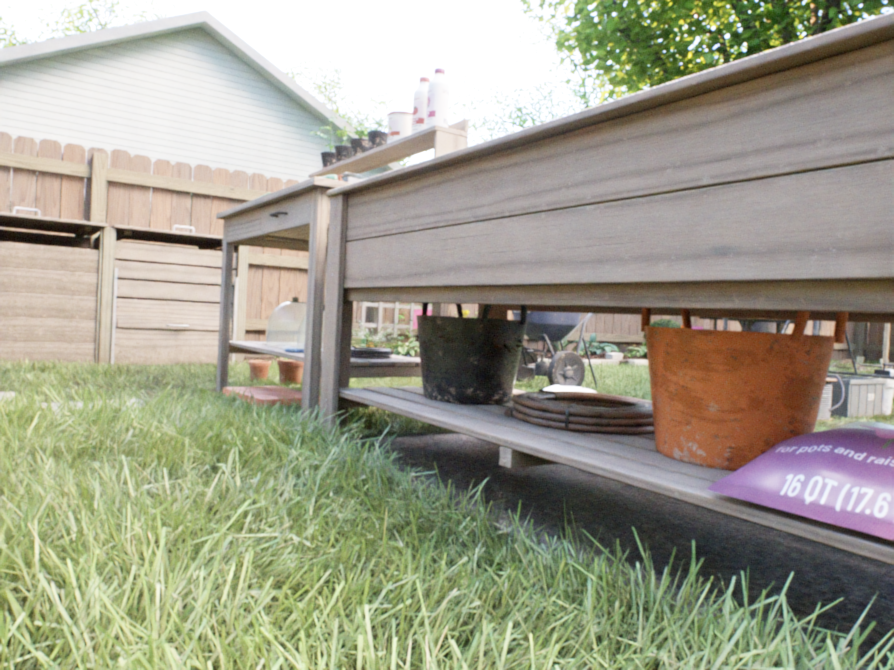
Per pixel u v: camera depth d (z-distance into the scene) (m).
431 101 2.445
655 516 1.454
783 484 0.897
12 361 3.644
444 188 1.552
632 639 0.793
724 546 1.276
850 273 0.801
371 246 1.852
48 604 0.793
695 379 1.145
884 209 0.772
